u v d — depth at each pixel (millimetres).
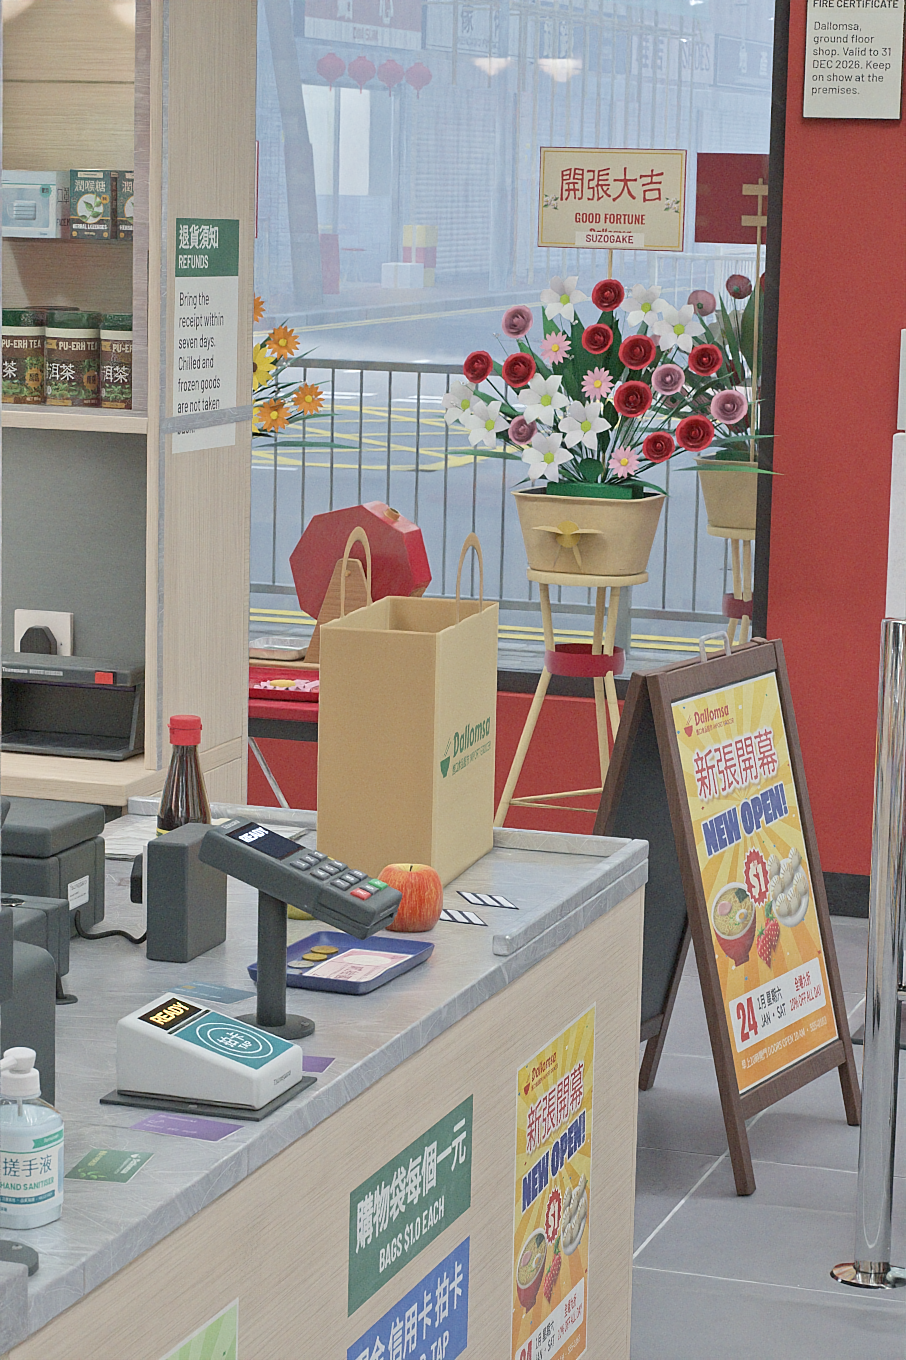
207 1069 2865
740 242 8124
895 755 4955
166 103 4122
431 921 3557
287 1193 2889
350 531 6070
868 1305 4971
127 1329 2574
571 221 7300
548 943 3589
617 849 3960
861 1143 5064
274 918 3114
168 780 3598
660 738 5451
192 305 4247
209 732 4403
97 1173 2683
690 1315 4910
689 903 5463
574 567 7224
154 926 3397
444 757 3743
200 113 4230
